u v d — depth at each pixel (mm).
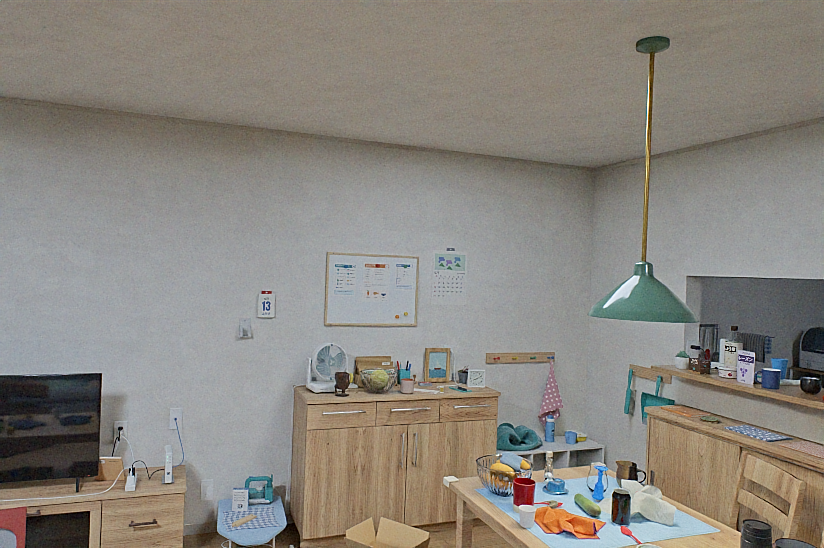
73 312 3264
